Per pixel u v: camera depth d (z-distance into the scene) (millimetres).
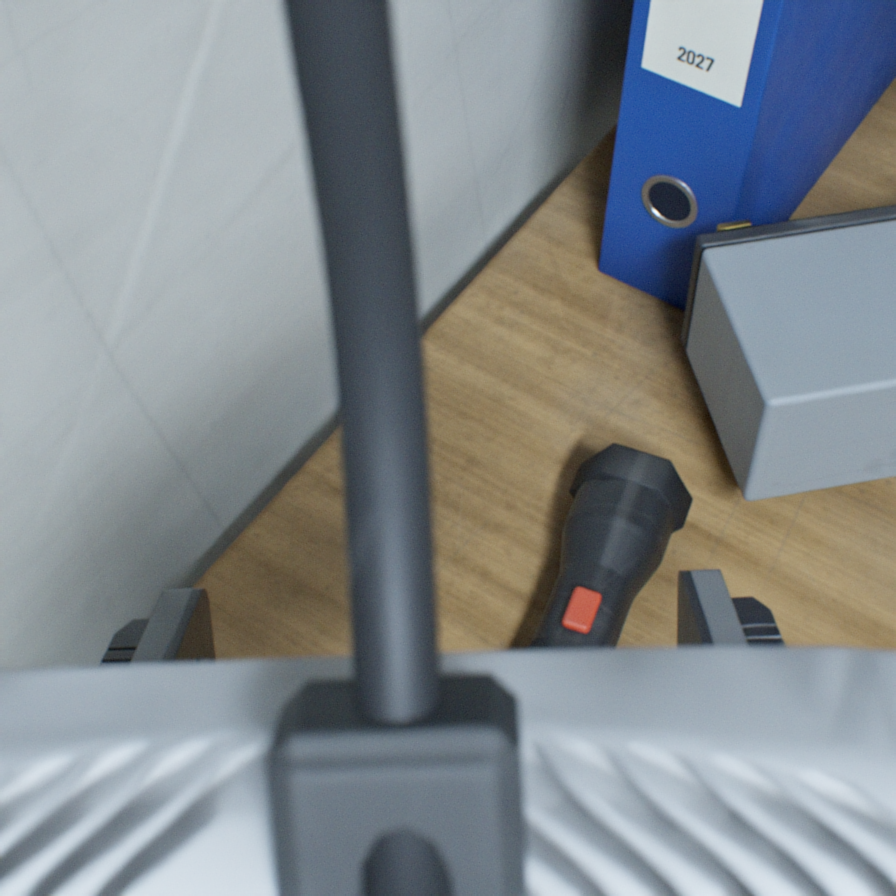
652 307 714
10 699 86
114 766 80
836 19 652
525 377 685
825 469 603
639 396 679
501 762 68
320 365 696
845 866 73
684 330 658
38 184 465
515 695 75
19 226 466
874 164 782
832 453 595
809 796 75
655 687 83
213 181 549
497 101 733
